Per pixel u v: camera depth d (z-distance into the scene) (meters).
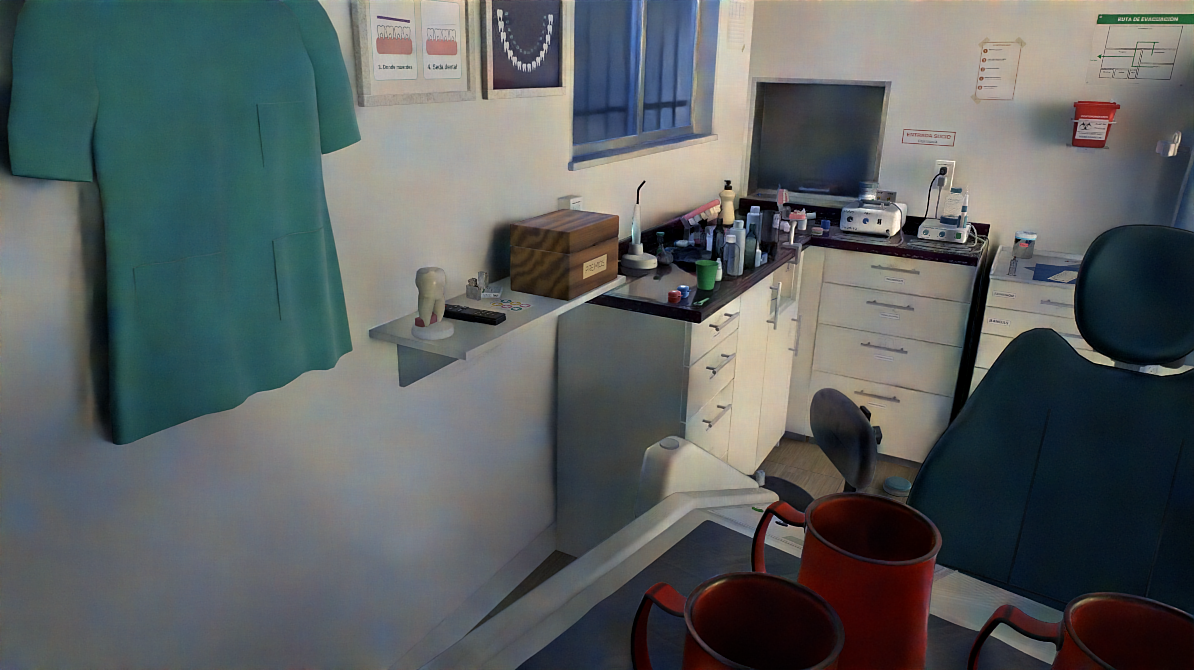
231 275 1.301
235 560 1.514
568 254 1.913
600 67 2.501
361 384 1.729
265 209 1.321
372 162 1.644
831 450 2.006
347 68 1.544
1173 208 2.895
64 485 1.208
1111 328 1.212
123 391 1.185
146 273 1.179
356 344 1.695
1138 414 1.187
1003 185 3.141
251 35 1.246
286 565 1.630
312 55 1.367
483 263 2.041
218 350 1.289
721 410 2.545
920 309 2.990
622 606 0.575
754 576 0.435
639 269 2.569
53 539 1.207
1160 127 2.851
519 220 2.149
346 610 1.813
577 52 2.369
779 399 3.189
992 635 0.557
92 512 1.253
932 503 1.294
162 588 1.386
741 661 0.455
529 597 0.576
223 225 1.267
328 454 1.679
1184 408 1.155
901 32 3.173
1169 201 2.896
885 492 3.043
